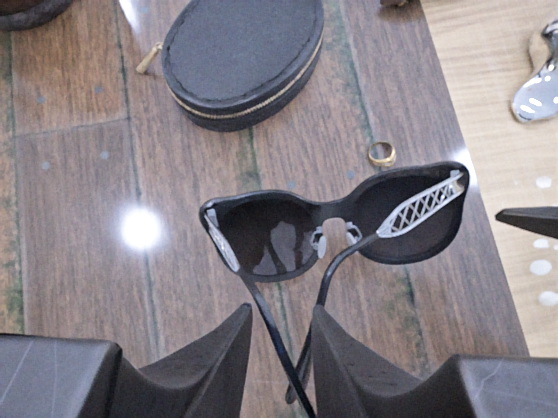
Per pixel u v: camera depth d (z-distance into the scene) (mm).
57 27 346
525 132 325
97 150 322
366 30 344
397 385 72
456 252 303
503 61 339
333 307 295
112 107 330
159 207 311
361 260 302
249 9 304
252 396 282
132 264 302
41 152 321
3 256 304
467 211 310
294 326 292
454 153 320
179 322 293
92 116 328
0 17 322
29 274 301
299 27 301
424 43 341
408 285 298
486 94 332
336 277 299
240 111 296
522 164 319
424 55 339
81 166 319
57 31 345
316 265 301
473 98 331
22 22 334
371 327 291
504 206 312
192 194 313
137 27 346
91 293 297
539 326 292
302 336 290
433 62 337
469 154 321
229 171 317
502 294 296
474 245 304
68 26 346
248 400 281
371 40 342
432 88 332
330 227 307
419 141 322
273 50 297
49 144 323
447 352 287
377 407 61
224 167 318
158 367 80
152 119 327
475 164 319
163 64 295
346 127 325
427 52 339
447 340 289
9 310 295
